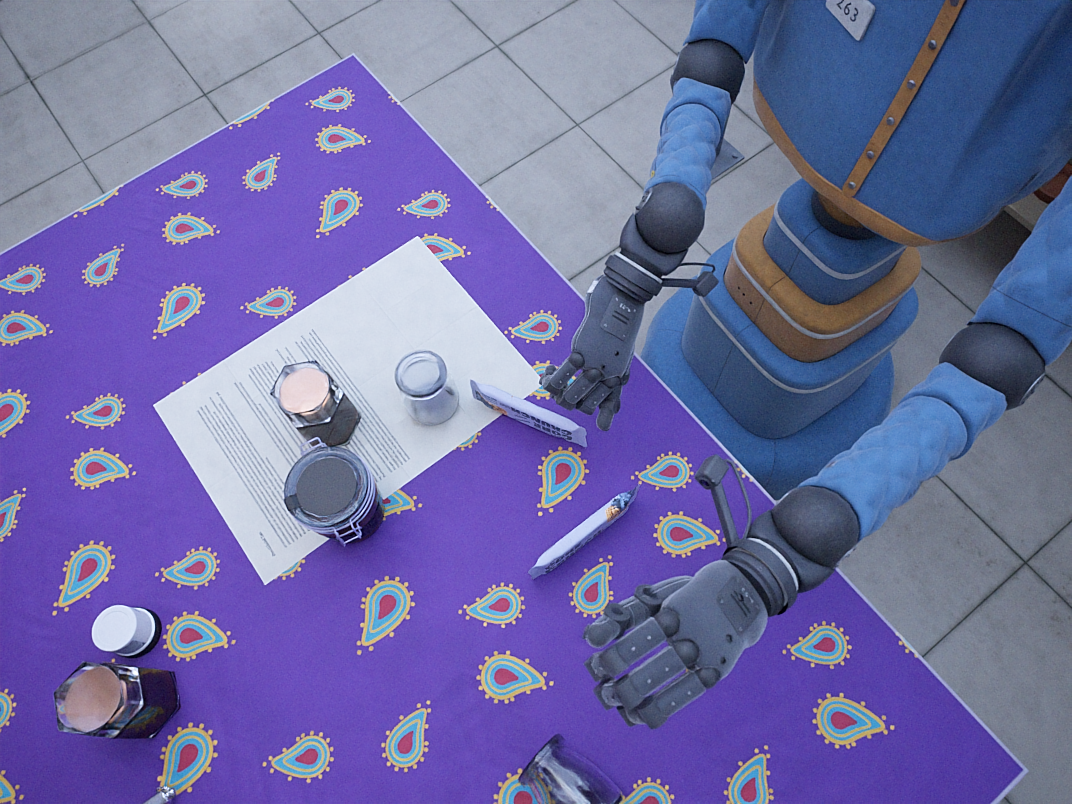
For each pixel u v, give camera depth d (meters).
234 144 1.143
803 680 0.824
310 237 1.072
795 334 1.291
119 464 0.949
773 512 0.635
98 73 2.304
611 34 2.293
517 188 2.082
